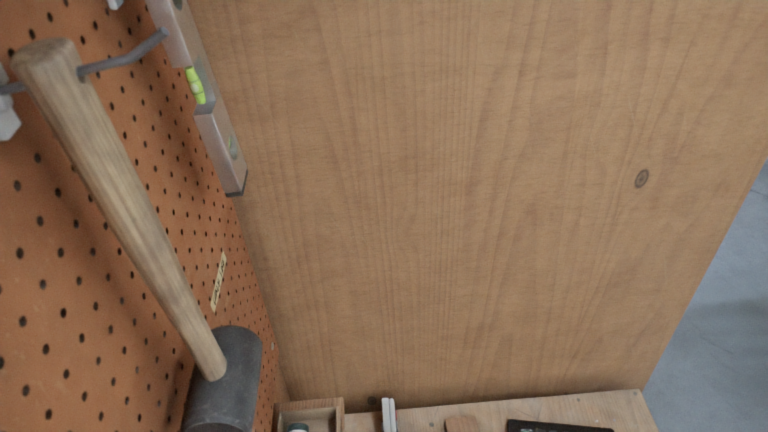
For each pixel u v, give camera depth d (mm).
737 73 691
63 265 319
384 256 869
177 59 419
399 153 735
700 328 2249
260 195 765
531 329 1038
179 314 365
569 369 1148
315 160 732
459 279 922
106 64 254
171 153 504
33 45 249
